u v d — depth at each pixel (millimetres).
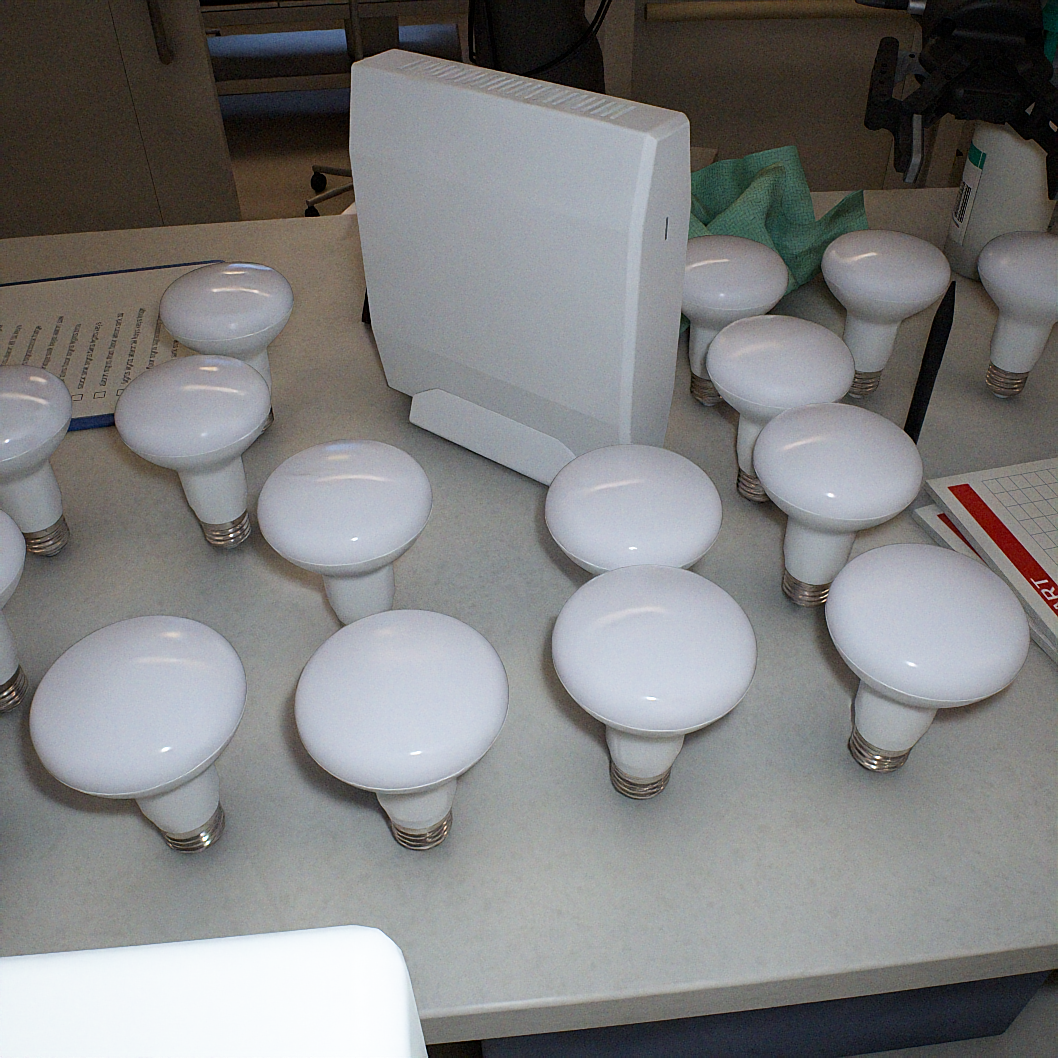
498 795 443
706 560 554
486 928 396
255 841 426
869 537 567
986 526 555
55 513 541
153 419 478
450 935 394
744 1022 533
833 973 382
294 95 4330
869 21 2145
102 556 562
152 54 1968
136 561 559
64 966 90
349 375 699
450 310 573
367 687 347
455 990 377
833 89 2239
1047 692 481
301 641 513
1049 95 586
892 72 607
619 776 428
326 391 684
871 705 414
